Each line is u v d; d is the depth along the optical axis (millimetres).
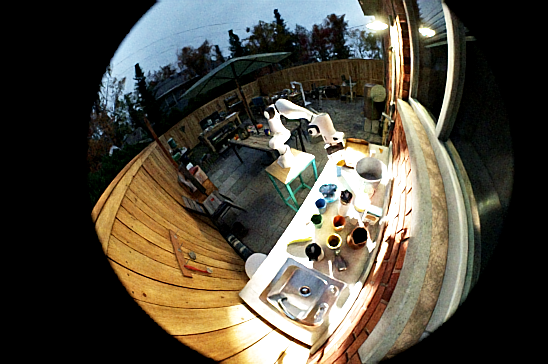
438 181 244
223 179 2908
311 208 917
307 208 935
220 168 3330
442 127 263
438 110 724
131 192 326
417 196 271
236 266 1004
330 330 226
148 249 217
